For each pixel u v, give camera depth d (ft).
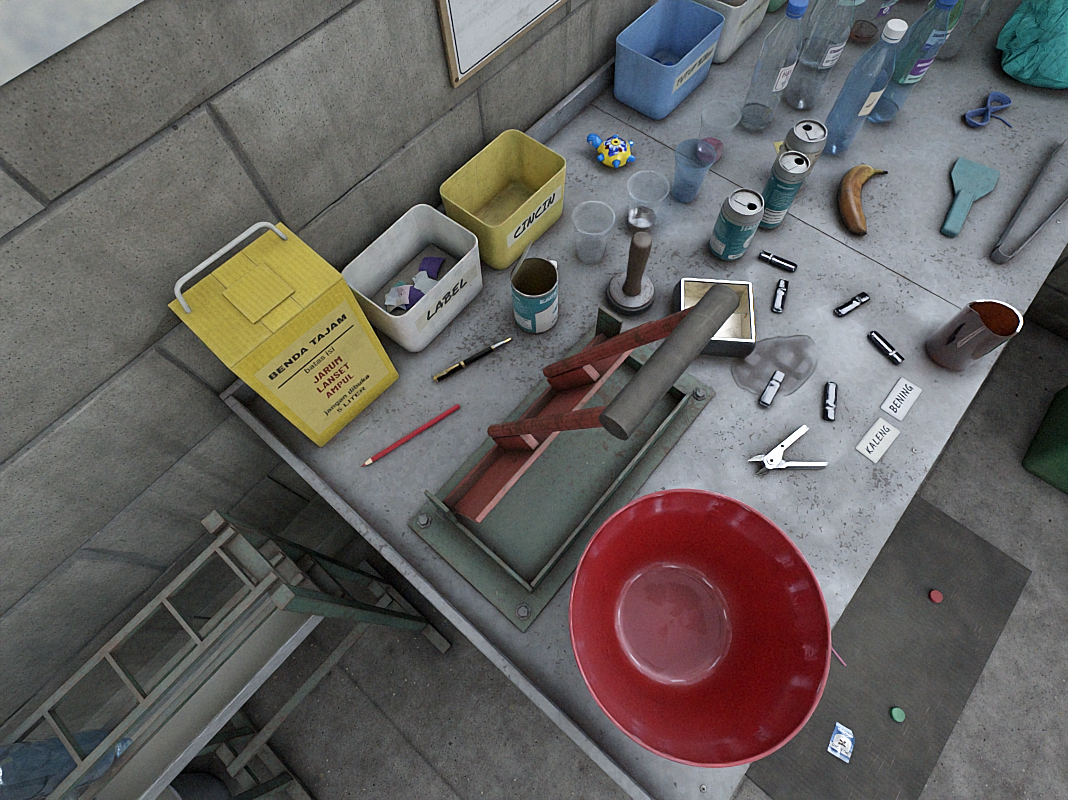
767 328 3.047
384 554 2.461
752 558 2.322
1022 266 3.158
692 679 2.353
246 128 2.122
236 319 2.120
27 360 2.012
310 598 2.526
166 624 3.715
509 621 2.488
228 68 1.948
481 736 4.593
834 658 4.730
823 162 3.515
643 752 2.273
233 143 2.133
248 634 2.686
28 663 2.929
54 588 2.756
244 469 3.368
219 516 2.519
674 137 3.640
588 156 3.596
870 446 2.755
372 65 2.383
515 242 3.127
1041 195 3.357
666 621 2.450
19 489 2.292
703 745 1.973
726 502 2.200
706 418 2.847
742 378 2.929
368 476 2.779
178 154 1.989
